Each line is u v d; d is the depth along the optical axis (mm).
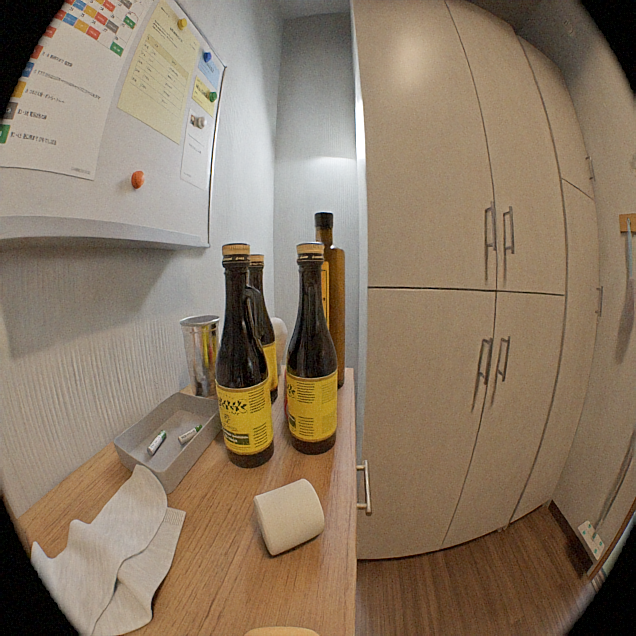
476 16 375
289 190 1005
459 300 532
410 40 453
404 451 594
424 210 520
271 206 995
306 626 82
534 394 519
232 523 161
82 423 160
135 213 269
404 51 463
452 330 542
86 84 95
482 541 612
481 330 531
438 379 560
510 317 513
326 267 389
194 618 66
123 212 242
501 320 519
